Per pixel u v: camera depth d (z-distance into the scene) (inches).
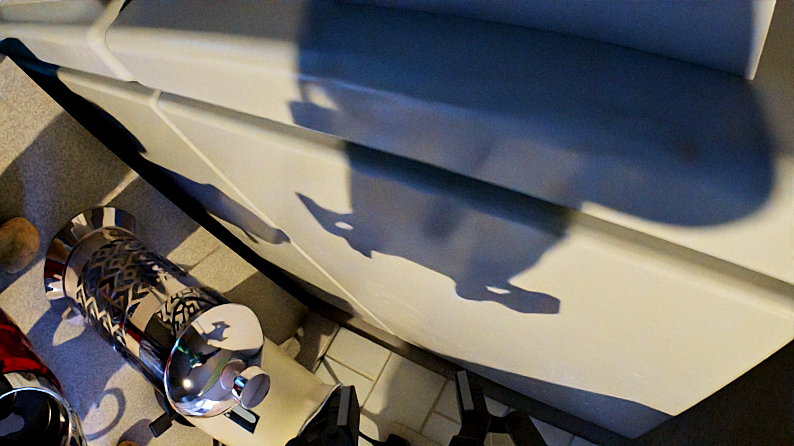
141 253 16.46
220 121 10.59
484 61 5.66
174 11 8.71
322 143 9.26
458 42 5.93
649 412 15.09
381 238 11.98
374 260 14.40
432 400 28.02
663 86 4.82
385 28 6.45
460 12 6.09
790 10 4.80
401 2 6.44
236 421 20.76
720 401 23.32
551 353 14.01
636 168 4.93
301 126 8.41
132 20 9.24
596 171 5.32
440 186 8.11
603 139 4.95
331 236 14.44
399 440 26.15
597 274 7.67
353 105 6.79
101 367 19.56
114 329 14.49
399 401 28.52
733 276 6.03
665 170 4.73
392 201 9.38
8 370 9.30
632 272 6.98
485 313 13.51
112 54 10.64
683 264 6.36
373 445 26.70
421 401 28.16
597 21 5.11
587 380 15.01
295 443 9.11
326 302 33.32
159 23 8.68
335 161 9.11
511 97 5.39
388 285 16.63
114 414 20.69
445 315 16.43
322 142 9.28
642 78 4.94
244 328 14.56
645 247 6.63
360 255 14.73
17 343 10.39
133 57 9.41
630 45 5.14
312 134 9.45
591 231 7.00
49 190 15.67
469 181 7.96
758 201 4.28
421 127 6.43
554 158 5.53
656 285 6.93
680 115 4.61
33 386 9.40
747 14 3.93
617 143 4.88
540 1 5.28
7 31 13.83
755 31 4.03
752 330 6.50
